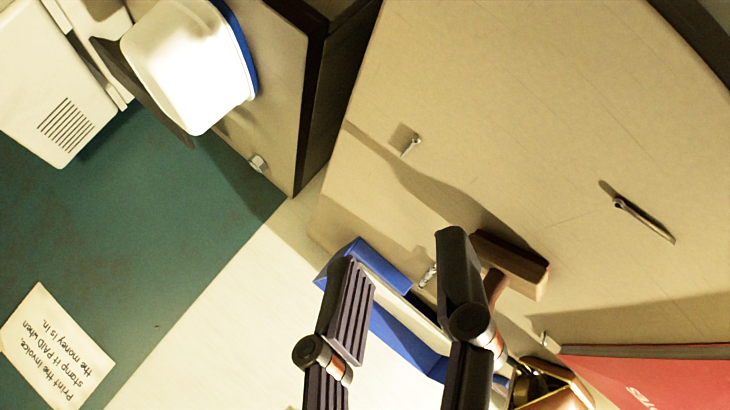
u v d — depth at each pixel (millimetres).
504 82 167
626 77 124
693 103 112
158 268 712
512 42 148
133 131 755
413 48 189
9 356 619
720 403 205
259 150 658
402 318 636
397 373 750
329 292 180
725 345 181
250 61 395
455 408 117
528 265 258
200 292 717
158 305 698
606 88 134
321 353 158
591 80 136
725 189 124
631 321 238
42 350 636
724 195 126
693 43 101
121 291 691
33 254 671
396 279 522
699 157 124
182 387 678
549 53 140
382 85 231
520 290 273
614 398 327
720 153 117
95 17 489
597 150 159
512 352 474
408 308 542
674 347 218
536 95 161
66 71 510
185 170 758
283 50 343
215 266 732
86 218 705
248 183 774
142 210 728
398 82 219
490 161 219
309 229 713
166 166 753
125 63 612
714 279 159
